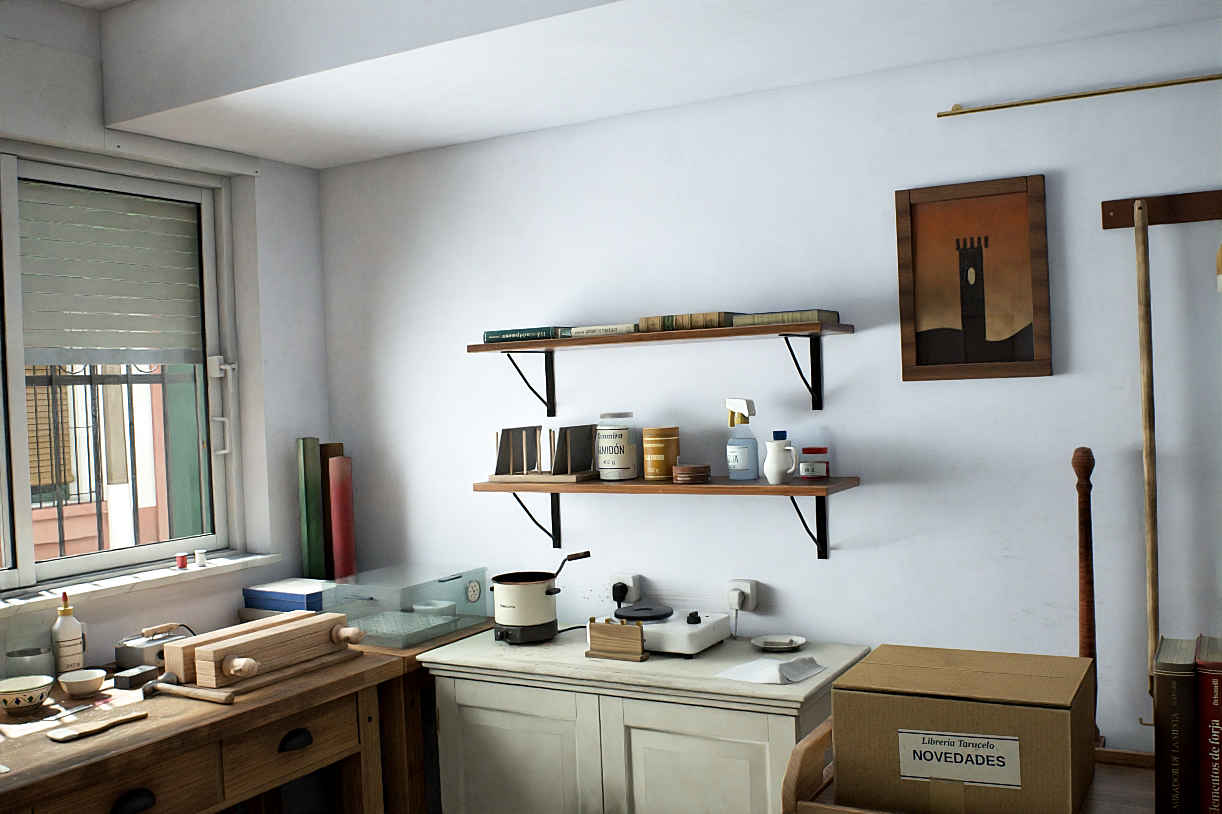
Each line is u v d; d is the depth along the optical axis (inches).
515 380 123.69
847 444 105.60
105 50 109.74
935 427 101.51
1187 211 90.09
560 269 120.35
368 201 133.09
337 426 136.72
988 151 98.31
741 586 109.60
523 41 89.78
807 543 107.88
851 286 104.87
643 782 97.64
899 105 102.01
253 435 129.21
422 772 112.63
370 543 134.81
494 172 124.09
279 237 130.88
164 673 97.87
